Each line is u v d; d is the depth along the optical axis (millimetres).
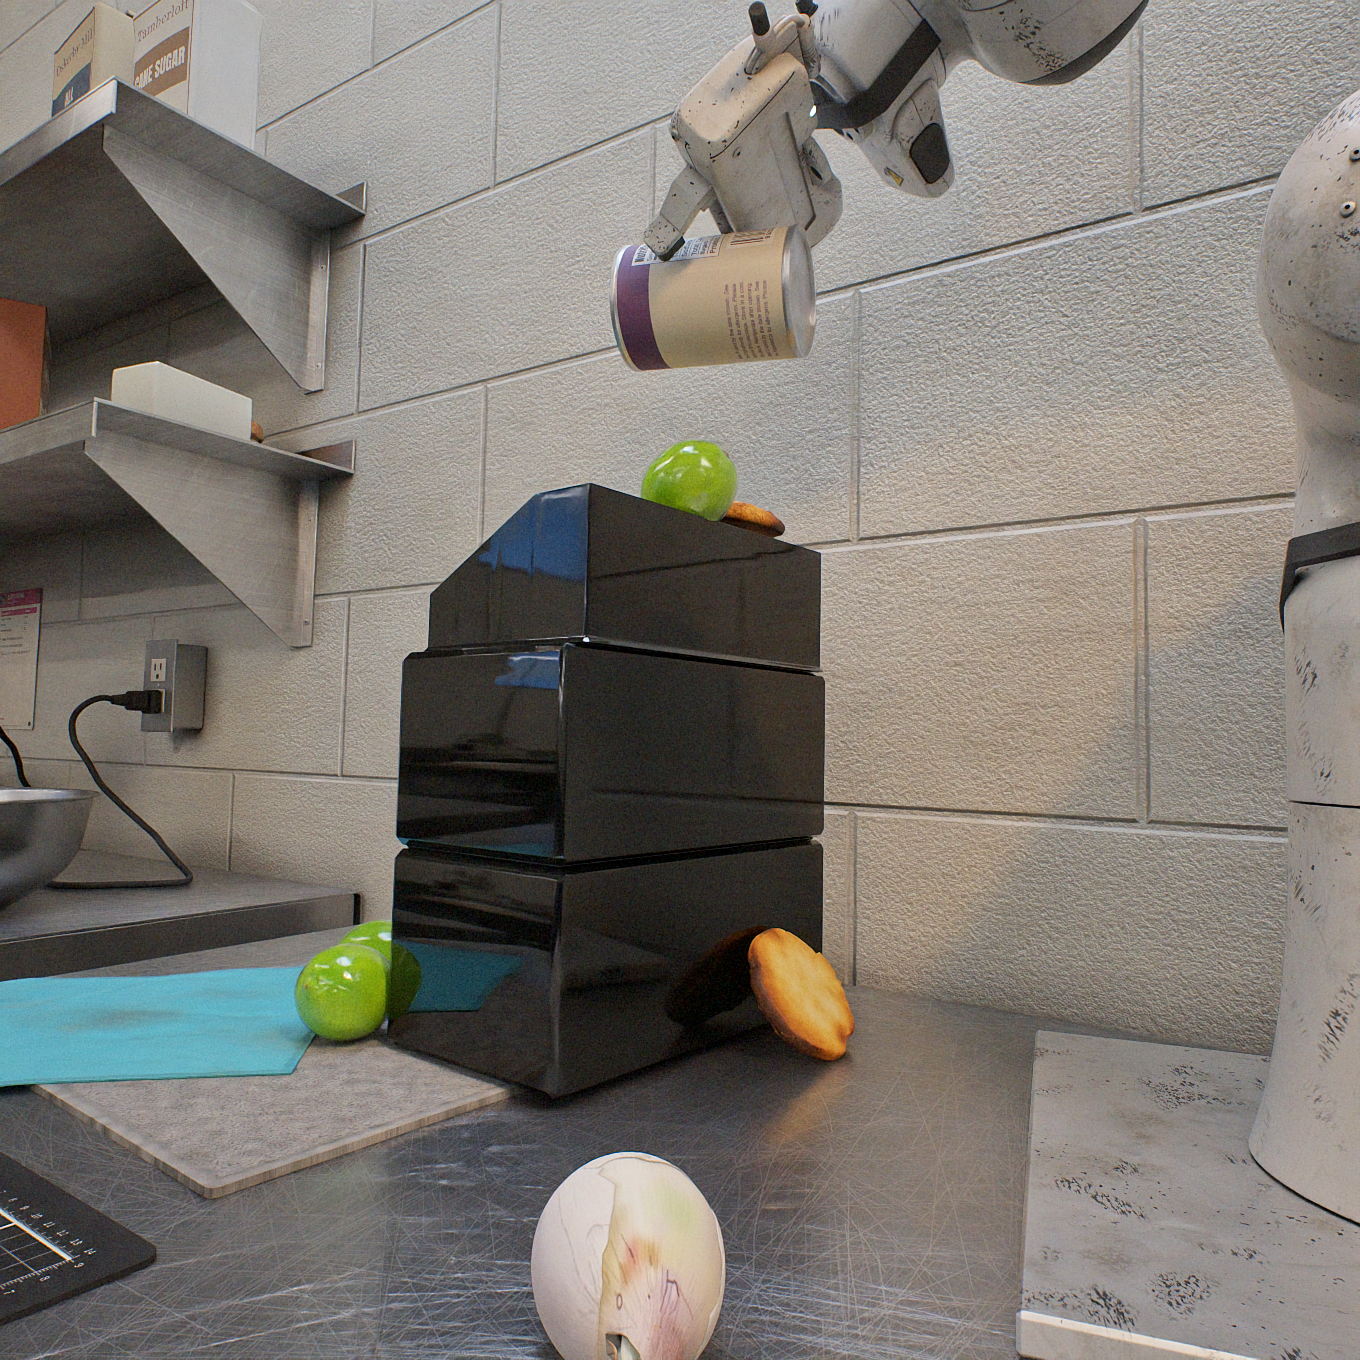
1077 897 668
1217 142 652
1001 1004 691
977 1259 344
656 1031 522
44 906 931
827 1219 370
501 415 1004
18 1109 461
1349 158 313
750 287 589
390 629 1076
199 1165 396
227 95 1071
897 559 756
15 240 1228
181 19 1057
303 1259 334
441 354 1061
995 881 699
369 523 1108
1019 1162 425
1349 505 421
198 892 1031
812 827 645
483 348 1025
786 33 524
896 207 777
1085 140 699
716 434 856
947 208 753
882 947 742
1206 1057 528
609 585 501
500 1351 286
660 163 911
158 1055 524
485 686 515
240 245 1104
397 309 1106
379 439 1108
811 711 648
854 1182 402
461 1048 508
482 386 1022
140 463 1009
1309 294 328
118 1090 476
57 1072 495
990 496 719
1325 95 619
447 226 1069
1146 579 658
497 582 532
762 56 525
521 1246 346
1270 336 370
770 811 609
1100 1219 343
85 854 1326
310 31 1236
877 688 758
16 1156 410
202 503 1062
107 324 1476
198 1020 589
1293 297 334
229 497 1087
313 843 1125
